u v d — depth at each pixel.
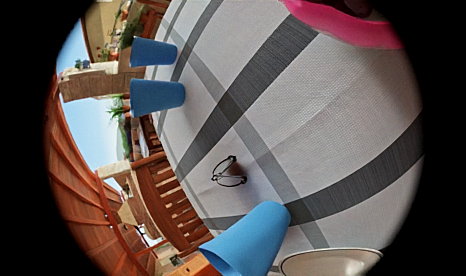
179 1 0.203
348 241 0.076
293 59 0.100
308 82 0.097
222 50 0.151
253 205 0.168
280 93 0.117
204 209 0.273
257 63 0.126
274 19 0.098
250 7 0.109
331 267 0.080
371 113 0.064
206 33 0.164
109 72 1.257
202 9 0.159
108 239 1.545
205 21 0.160
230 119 0.165
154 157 0.559
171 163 0.343
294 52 0.098
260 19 0.107
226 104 0.165
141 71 1.697
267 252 0.077
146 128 2.181
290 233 0.133
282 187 0.134
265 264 0.067
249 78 0.136
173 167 0.339
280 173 0.133
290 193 0.128
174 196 0.531
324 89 0.089
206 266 0.720
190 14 0.182
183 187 0.324
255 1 0.102
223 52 0.151
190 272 0.659
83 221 0.754
